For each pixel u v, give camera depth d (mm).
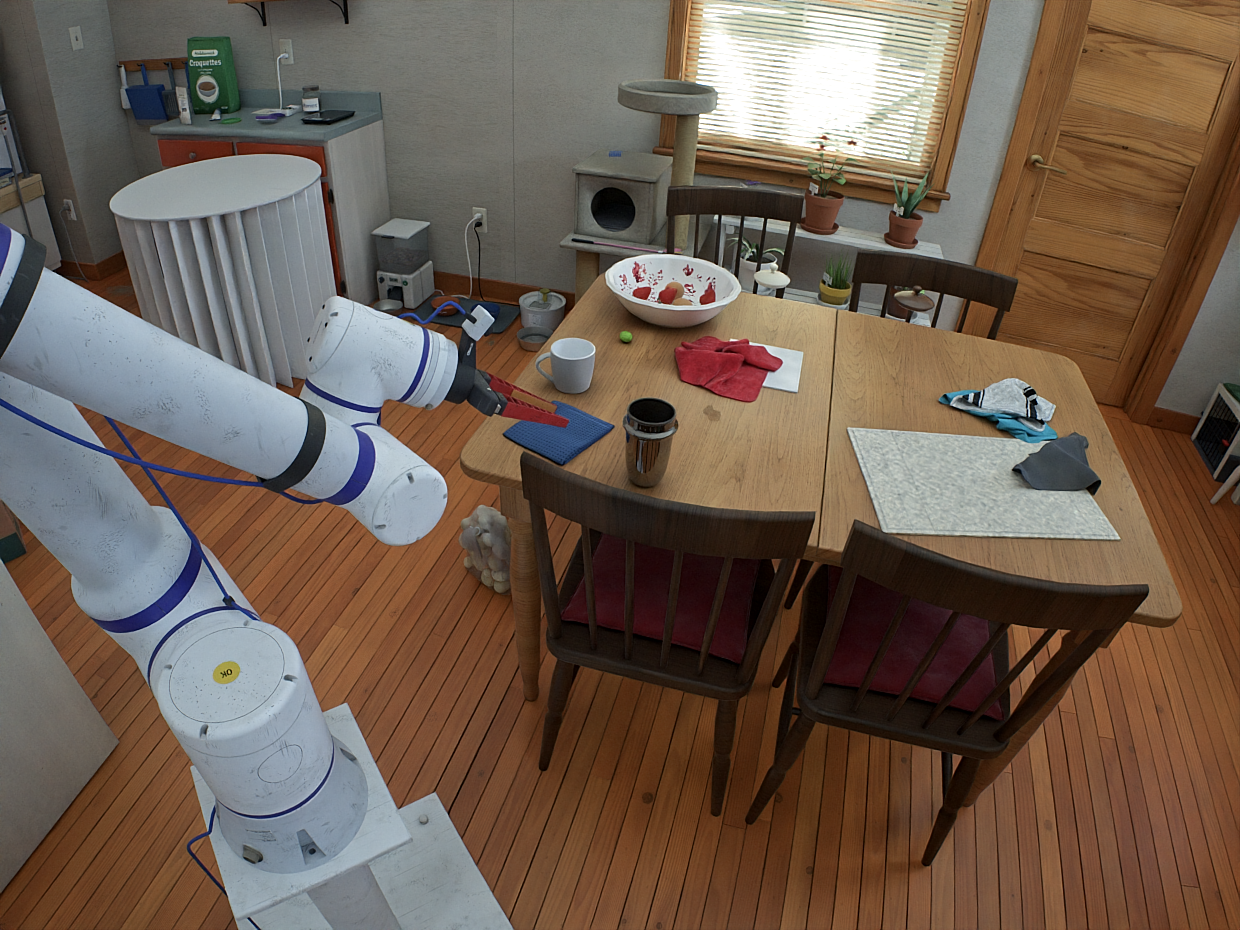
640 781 1555
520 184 3118
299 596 1920
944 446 1331
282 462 671
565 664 1369
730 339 1624
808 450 1303
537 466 1015
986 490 1228
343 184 2952
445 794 1499
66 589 1849
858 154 2741
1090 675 1815
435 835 1409
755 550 989
